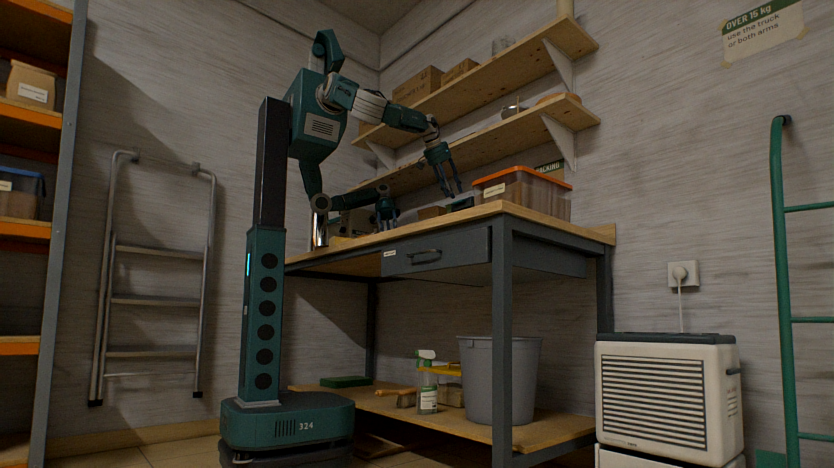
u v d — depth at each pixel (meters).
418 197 2.502
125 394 1.863
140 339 1.911
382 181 2.381
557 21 1.570
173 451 1.805
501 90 2.018
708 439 1.048
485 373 1.427
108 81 1.886
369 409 1.724
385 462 1.696
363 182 2.511
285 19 2.476
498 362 1.127
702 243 1.386
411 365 2.436
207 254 2.042
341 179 2.670
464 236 1.244
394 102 2.355
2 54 1.634
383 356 2.644
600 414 1.254
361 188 2.505
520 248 1.279
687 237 1.420
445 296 2.269
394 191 2.552
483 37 2.201
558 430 1.368
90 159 1.828
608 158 1.647
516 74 1.890
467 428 1.379
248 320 1.514
